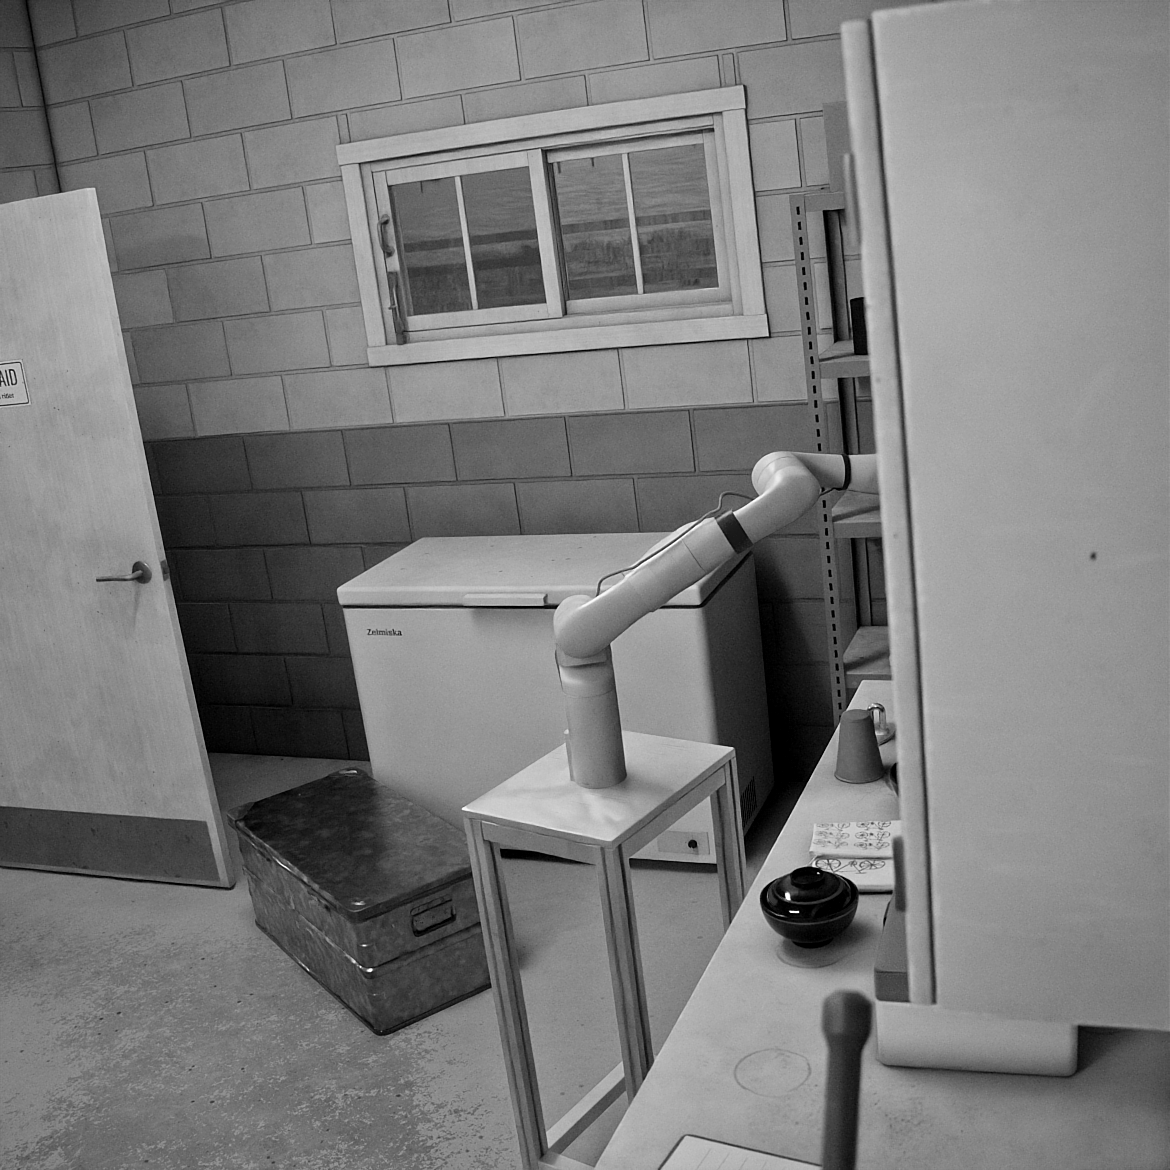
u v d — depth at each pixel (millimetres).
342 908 3292
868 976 1763
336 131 4373
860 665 3892
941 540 819
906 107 754
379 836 3637
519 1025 2586
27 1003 3680
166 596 3949
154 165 4656
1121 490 772
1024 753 838
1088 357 758
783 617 4301
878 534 3698
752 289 4026
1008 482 794
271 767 5112
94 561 4000
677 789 2433
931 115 751
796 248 3553
